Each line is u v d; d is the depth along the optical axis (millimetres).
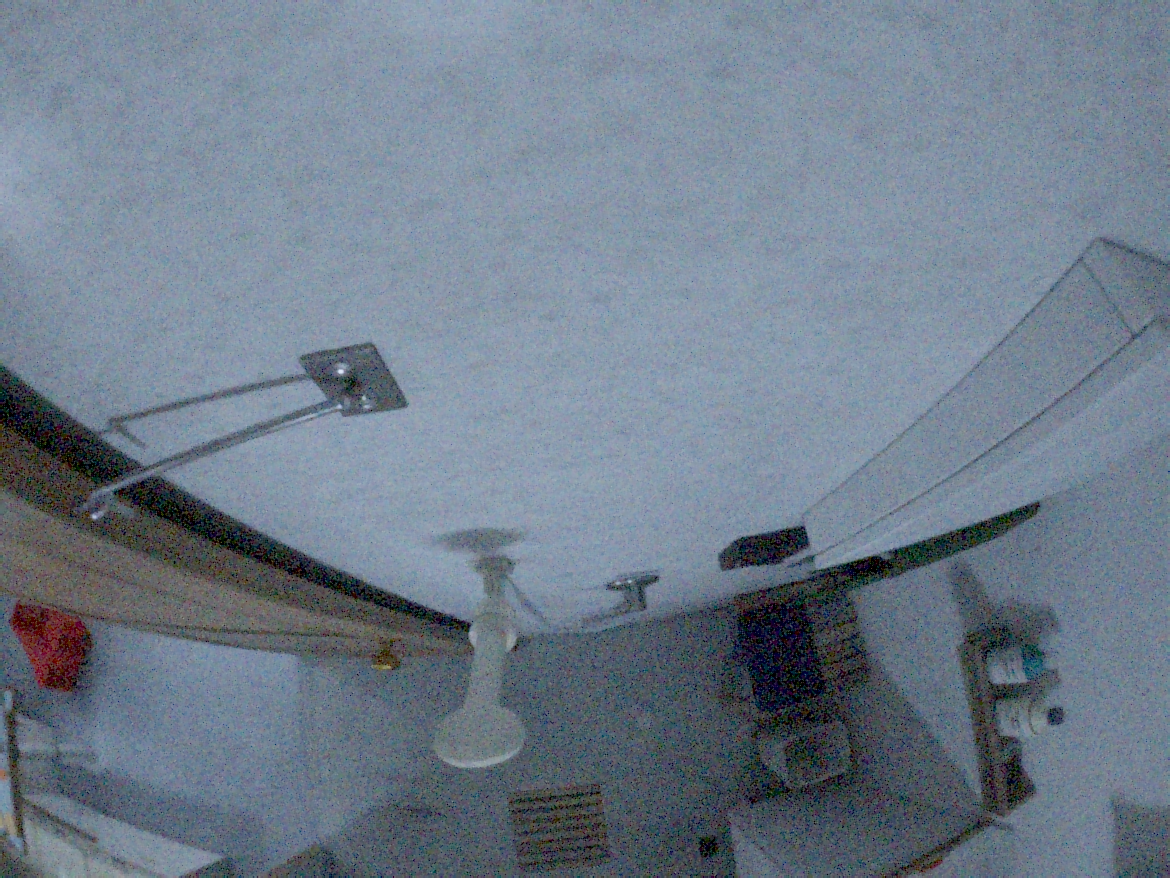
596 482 288
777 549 507
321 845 1155
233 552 253
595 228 119
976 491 246
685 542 486
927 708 868
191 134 66
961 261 140
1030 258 137
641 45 74
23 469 100
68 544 143
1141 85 54
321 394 164
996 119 83
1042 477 283
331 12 55
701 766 1384
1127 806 277
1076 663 473
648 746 1421
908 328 179
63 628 1213
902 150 98
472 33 67
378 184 94
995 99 77
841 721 1270
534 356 167
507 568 457
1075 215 112
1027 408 183
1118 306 118
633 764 1390
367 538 330
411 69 71
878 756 1044
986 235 126
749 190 111
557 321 151
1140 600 366
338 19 57
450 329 146
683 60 78
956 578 811
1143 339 108
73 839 645
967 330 184
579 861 1216
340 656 1391
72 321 93
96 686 1273
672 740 1431
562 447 237
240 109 66
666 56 77
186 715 1312
